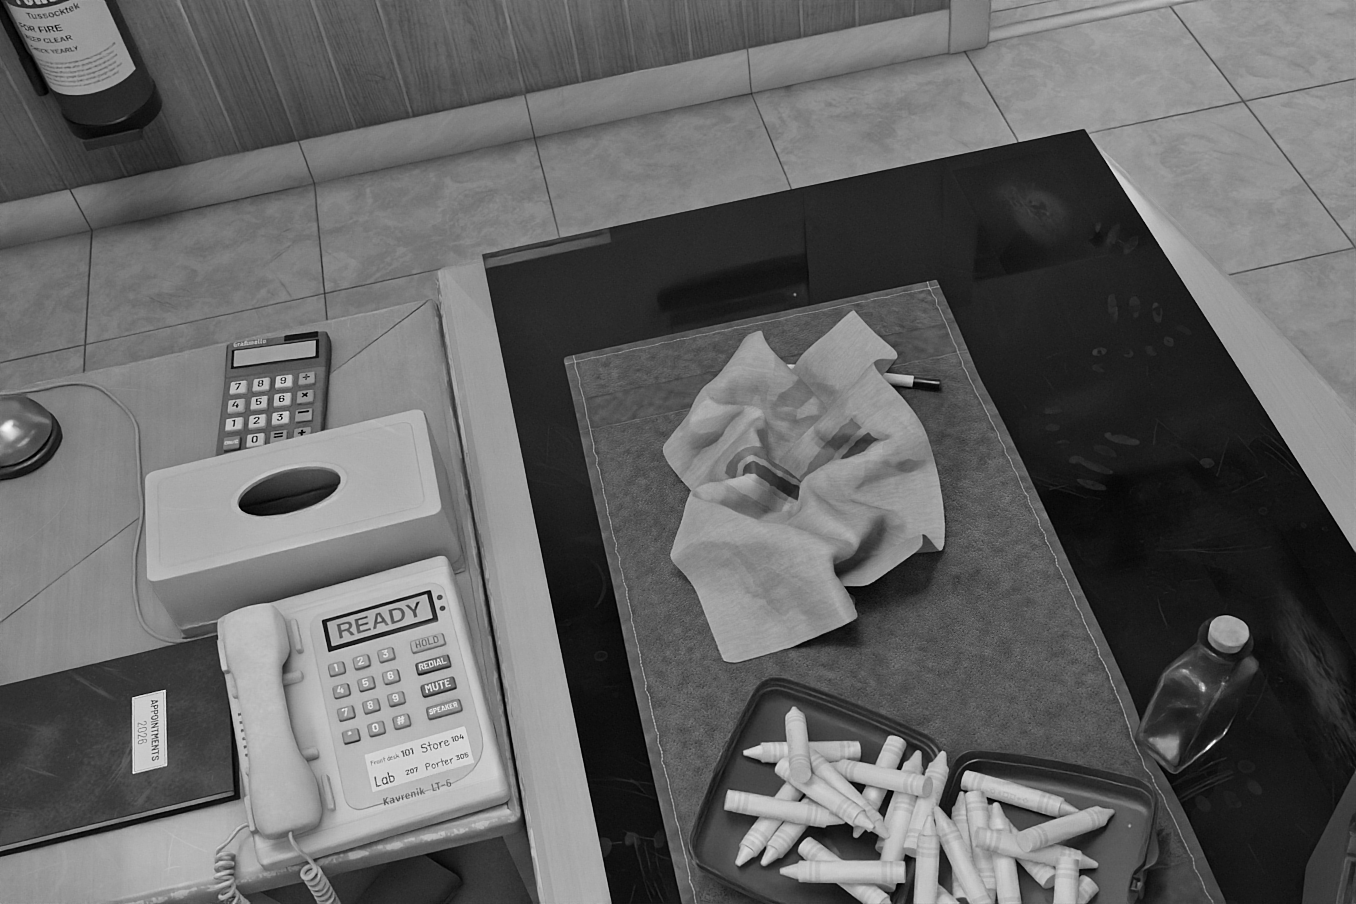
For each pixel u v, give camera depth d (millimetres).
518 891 1457
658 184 2682
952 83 2790
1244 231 2475
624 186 2687
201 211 2753
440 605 1192
